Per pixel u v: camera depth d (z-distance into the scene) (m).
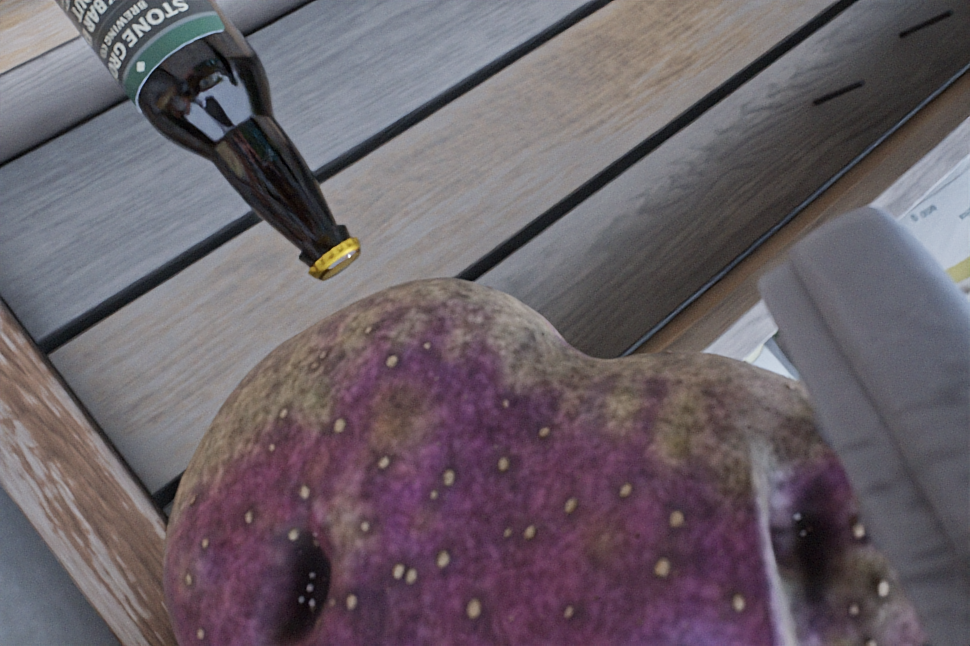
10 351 0.527
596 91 0.730
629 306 0.690
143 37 0.410
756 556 0.061
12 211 0.584
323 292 0.627
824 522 0.066
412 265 0.650
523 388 0.077
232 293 0.610
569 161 0.707
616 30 0.750
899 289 0.054
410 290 0.085
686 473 0.066
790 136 0.773
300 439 0.075
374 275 0.640
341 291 0.631
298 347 0.085
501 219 0.678
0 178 0.587
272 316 0.613
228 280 0.611
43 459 0.517
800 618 0.063
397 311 0.081
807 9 0.814
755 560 0.061
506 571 0.068
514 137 0.699
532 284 0.672
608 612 0.062
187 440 0.579
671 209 0.722
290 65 0.663
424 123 0.681
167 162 0.620
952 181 0.634
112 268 0.593
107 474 0.524
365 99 0.672
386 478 0.071
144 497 0.529
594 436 0.072
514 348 0.080
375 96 0.675
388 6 0.697
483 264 0.698
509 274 0.669
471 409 0.074
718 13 0.784
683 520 0.063
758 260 0.673
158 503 0.593
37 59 0.526
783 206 0.752
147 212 0.608
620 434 0.071
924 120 0.743
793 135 0.774
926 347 0.050
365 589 0.069
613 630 0.061
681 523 0.063
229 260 0.615
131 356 0.582
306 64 0.666
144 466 0.568
